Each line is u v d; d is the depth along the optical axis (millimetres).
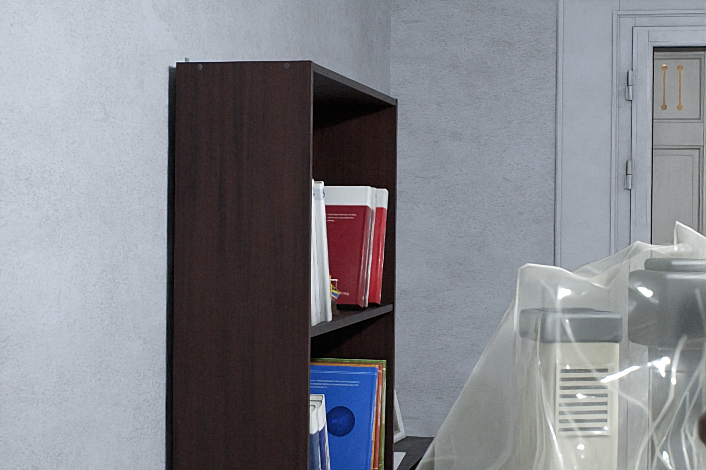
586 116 4998
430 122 5130
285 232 2818
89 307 2501
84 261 2477
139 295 2738
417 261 5147
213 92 2847
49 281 2337
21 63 2223
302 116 2808
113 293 2609
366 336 3709
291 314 2818
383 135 3693
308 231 2808
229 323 2845
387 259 3695
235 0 3315
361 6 4668
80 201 2456
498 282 5085
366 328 3709
